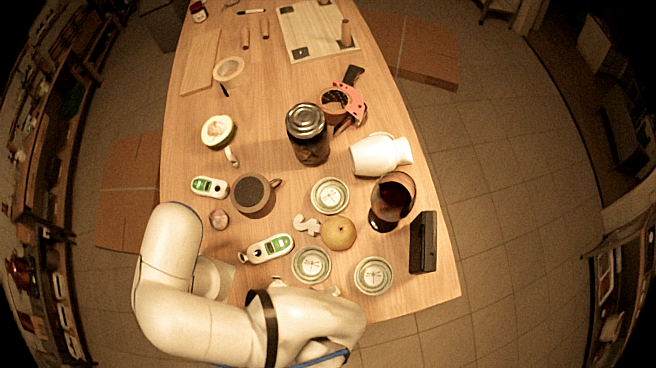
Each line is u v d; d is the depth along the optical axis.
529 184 1.606
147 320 0.219
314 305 0.321
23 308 0.671
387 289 0.666
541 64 1.960
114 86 2.204
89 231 1.705
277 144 0.831
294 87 0.892
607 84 1.928
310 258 0.717
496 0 1.911
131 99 2.086
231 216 0.772
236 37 1.004
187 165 0.832
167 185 0.817
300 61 0.906
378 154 0.691
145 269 0.289
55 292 1.272
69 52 1.457
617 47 1.168
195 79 0.923
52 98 1.711
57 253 1.430
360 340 1.409
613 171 1.549
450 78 1.775
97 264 1.613
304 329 0.297
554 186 1.583
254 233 0.754
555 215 1.517
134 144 1.788
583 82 1.904
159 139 1.774
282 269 0.720
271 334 0.278
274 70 0.923
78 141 2.038
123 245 1.546
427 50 1.867
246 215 0.729
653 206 0.516
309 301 0.322
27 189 1.006
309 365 0.313
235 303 0.697
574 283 1.330
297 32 0.958
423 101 1.840
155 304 0.229
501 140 1.719
